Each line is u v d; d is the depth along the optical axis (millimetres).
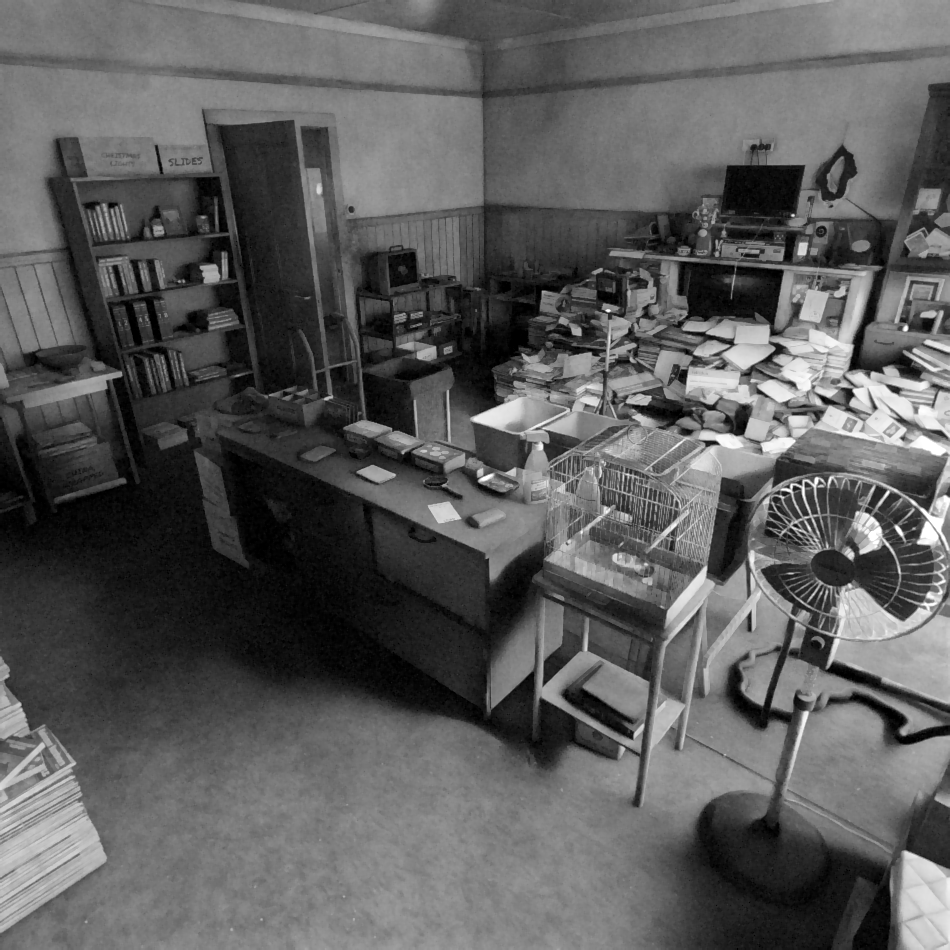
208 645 2736
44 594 3084
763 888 1765
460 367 6276
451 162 6058
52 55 3613
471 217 6441
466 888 1806
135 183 4075
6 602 3033
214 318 4454
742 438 3979
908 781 2083
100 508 3845
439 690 2479
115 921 1745
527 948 1666
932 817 1464
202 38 4165
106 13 3746
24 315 3839
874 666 2548
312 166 7083
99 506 3868
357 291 5597
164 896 1802
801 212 4746
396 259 5334
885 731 2263
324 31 4770
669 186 5295
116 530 3610
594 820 1982
